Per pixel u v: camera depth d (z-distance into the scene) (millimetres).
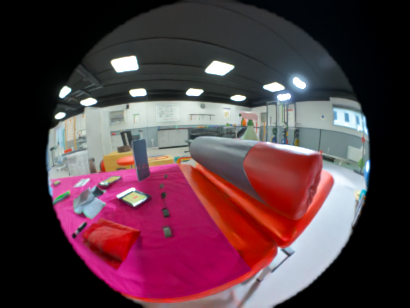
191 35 1426
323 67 1334
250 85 4226
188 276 107
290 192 163
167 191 349
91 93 2615
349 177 1261
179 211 257
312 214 213
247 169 260
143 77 2993
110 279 54
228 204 294
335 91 1999
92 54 712
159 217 231
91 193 235
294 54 1501
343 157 2500
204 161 474
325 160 2625
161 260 129
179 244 165
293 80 2929
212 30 1290
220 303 260
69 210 152
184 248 158
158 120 5100
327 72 1425
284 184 175
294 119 4524
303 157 167
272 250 147
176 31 1237
